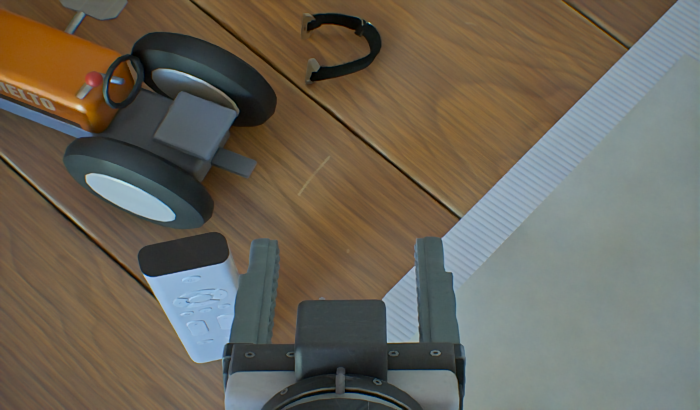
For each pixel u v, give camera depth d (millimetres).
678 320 865
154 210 860
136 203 862
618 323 865
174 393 861
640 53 930
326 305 573
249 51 942
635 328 864
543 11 946
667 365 855
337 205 901
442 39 941
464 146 913
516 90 926
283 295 881
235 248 893
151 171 822
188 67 848
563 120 914
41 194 919
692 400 847
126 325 877
